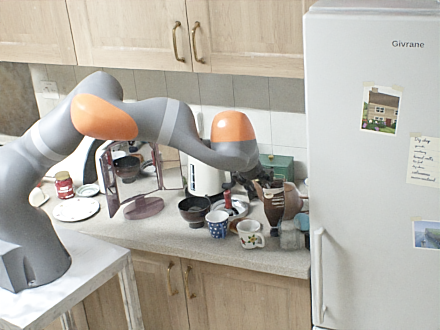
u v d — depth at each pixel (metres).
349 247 2.053
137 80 2.869
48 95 3.094
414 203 1.899
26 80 3.113
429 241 1.933
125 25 2.388
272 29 2.173
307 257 2.256
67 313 2.707
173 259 2.452
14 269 2.139
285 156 2.692
